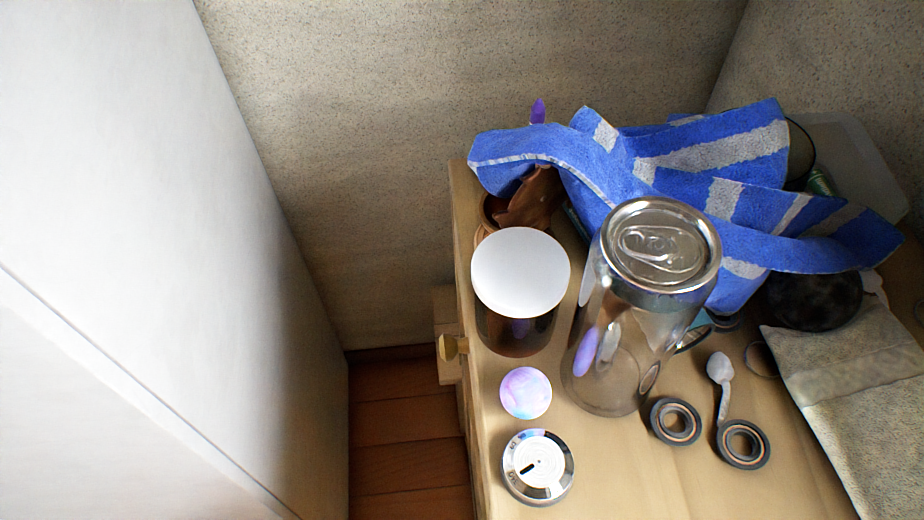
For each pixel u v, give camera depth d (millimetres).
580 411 436
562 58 789
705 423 427
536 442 406
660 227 317
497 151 397
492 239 418
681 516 394
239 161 783
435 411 1392
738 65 784
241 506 744
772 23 700
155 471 602
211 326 633
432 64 778
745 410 432
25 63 377
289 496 855
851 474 393
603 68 809
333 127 849
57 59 411
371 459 1337
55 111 403
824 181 521
